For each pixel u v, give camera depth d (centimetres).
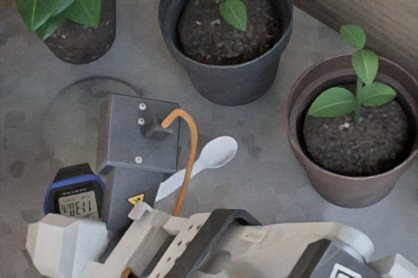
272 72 76.8
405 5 74.9
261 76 75.4
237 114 79.0
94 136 79.2
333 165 70.0
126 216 62.0
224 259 53.1
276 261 50.7
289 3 74.2
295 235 48.6
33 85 81.4
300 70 80.2
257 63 72.0
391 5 76.2
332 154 70.0
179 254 54.5
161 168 61.5
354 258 45.4
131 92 80.5
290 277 46.1
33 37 83.3
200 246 52.8
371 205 74.9
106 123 61.4
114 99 61.7
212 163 77.2
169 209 76.2
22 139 79.5
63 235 61.5
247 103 79.0
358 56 61.7
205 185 76.8
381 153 69.8
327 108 67.5
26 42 83.2
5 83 81.7
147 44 82.2
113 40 81.8
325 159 70.2
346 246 45.7
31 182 77.9
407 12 75.5
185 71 80.9
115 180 61.2
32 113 80.4
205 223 54.2
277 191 76.1
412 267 45.5
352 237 45.8
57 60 82.2
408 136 72.7
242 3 71.9
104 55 82.1
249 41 74.1
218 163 77.1
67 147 78.9
